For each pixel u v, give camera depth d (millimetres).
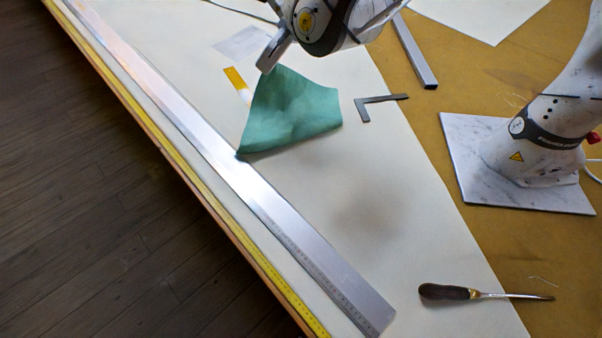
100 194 1467
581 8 1093
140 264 1253
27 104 1875
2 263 1249
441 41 935
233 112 716
